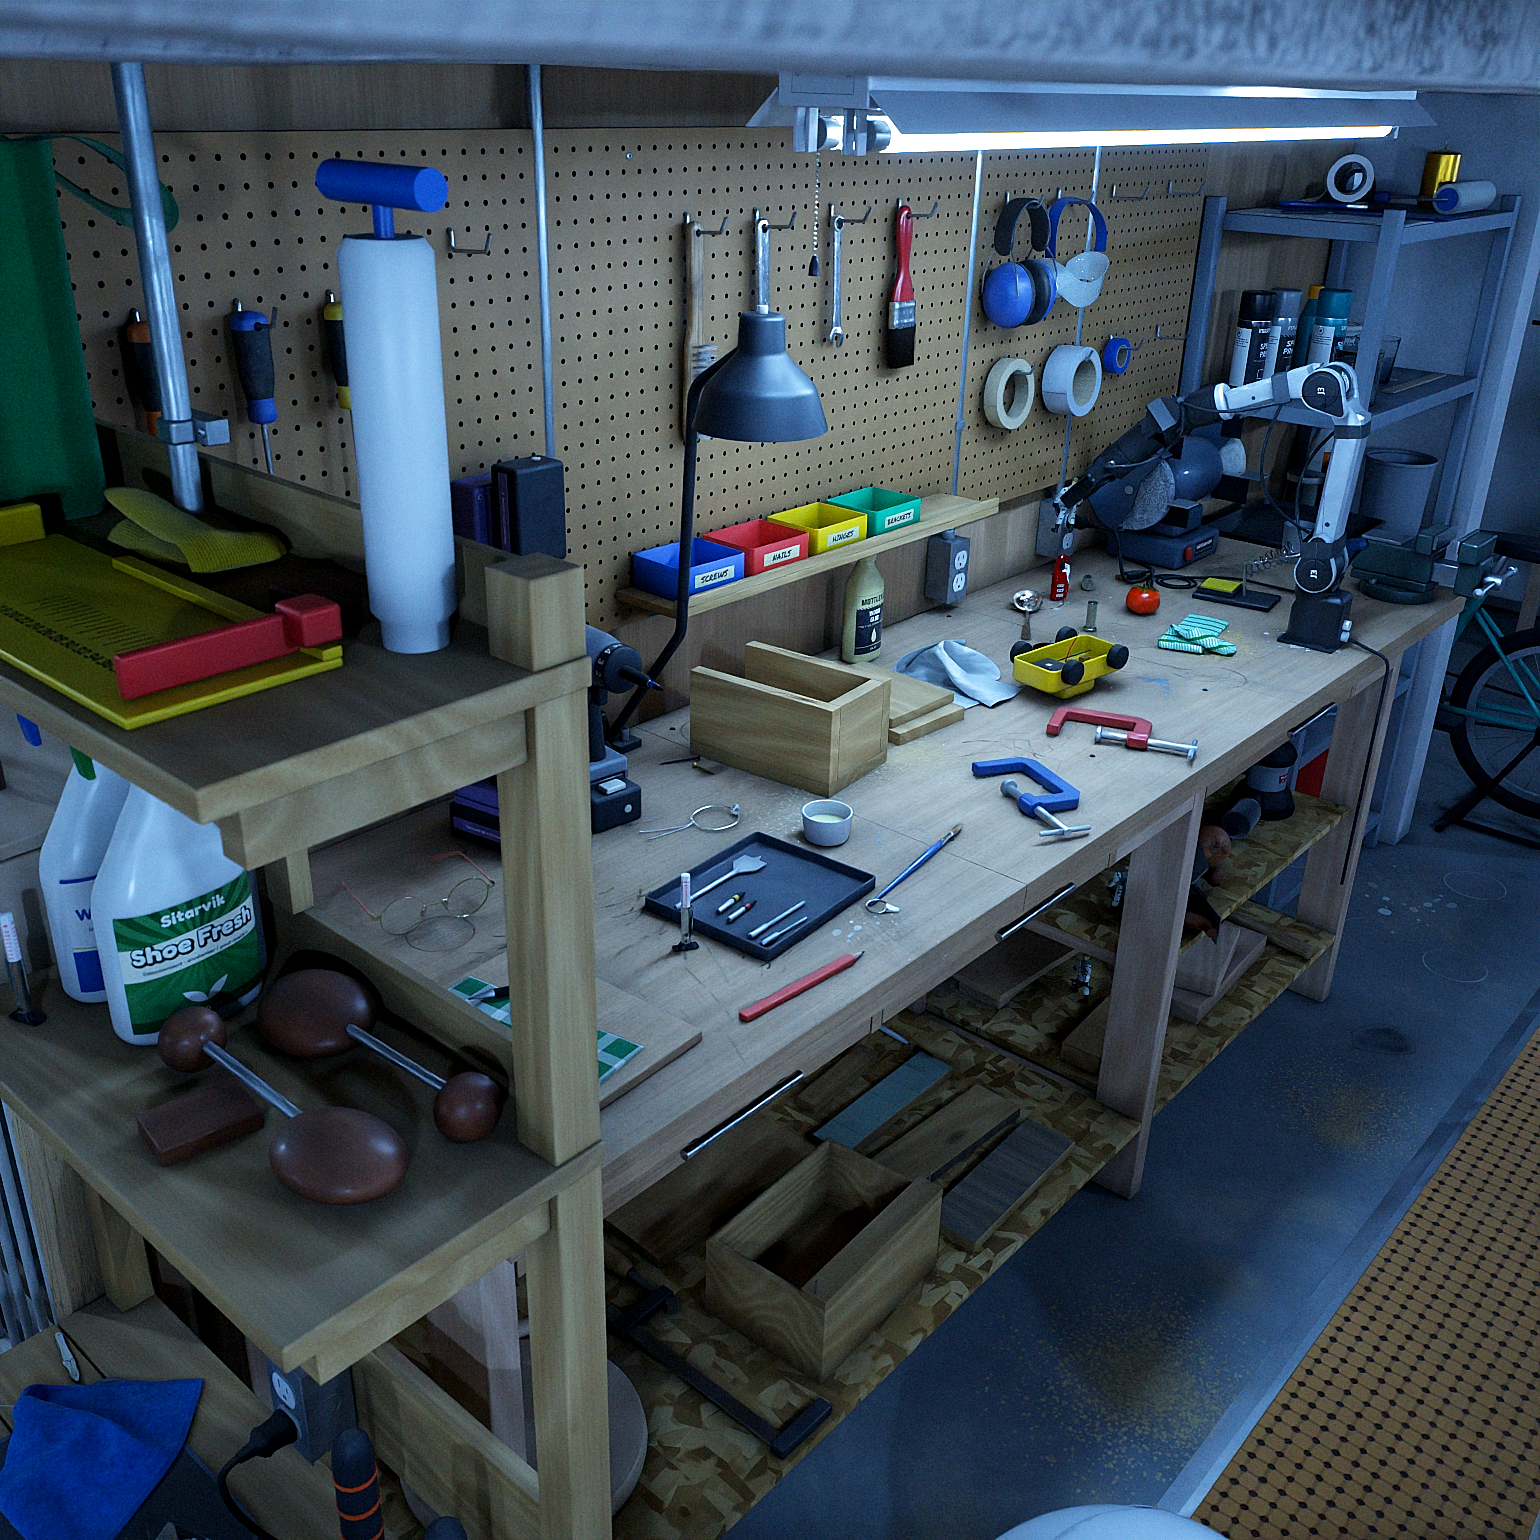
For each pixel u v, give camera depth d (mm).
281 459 1488
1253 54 331
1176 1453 2049
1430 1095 2795
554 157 1631
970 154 2195
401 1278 836
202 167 1342
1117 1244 2416
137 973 992
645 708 2054
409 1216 877
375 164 712
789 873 1667
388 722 716
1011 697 2160
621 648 1658
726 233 1864
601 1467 1061
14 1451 1442
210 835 1009
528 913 854
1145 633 2435
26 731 981
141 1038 1013
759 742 1884
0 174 919
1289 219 2761
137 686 714
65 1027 1039
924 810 1826
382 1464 1808
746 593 1926
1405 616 2546
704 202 1820
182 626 813
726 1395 1900
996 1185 2264
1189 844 2229
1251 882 2614
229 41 177
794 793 1860
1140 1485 2001
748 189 1870
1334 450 2280
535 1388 1029
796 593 2235
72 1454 1436
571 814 835
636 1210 2195
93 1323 1620
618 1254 2101
